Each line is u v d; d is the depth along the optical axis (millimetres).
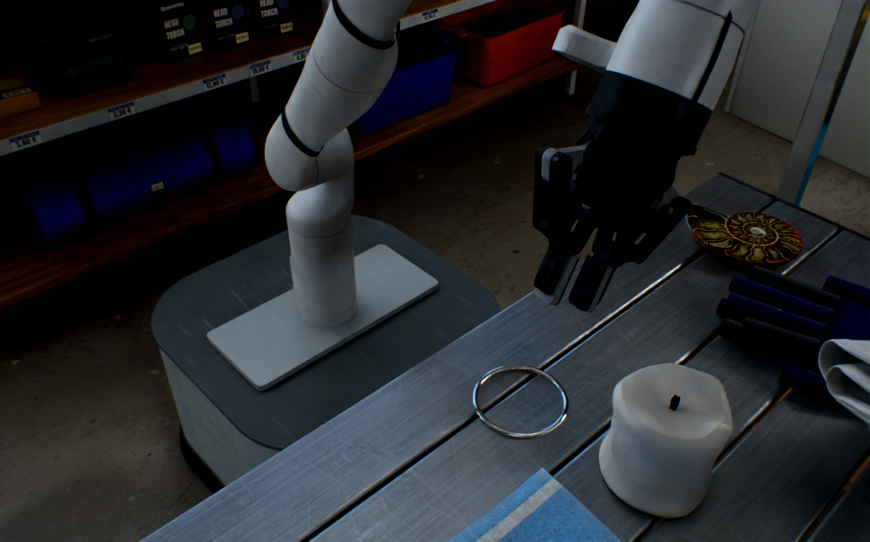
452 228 1940
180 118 2088
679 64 473
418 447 531
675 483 473
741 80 2395
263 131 2067
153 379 1513
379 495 500
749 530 486
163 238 1702
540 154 496
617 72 497
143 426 1421
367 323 1201
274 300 1239
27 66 1606
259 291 1271
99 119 1470
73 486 1315
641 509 489
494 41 2213
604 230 550
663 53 475
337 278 1143
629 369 595
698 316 645
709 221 732
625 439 474
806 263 707
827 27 2118
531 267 1822
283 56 1690
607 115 492
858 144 2166
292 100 926
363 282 1280
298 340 1168
